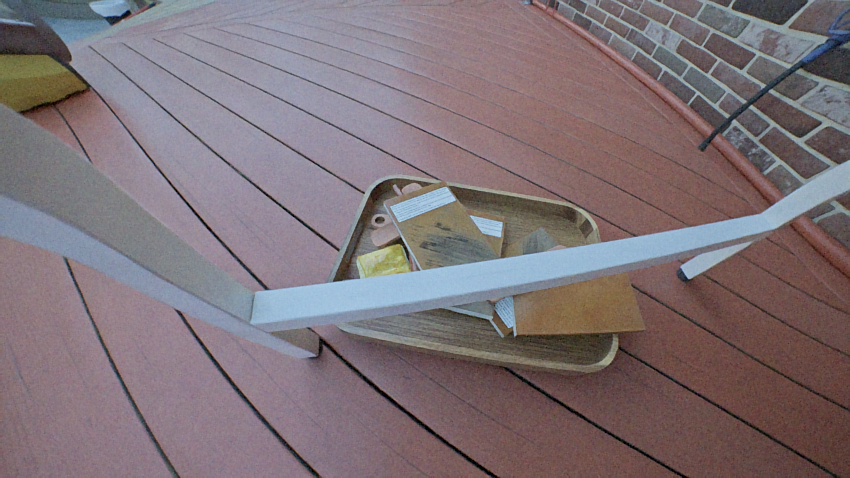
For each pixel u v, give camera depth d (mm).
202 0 1766
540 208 576
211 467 296
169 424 317
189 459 296
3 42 697
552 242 525
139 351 368
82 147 671
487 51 1160
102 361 350
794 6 593
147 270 127
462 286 258
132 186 577
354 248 502
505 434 356
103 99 835
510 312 438
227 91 856
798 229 631
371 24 1305
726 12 737
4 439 290
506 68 1054
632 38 1145
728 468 321
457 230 471
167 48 1133
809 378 400
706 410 372
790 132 642
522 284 264
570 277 279
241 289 219
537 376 405
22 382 324
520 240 523
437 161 683
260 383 370
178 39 1210
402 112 806
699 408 374
